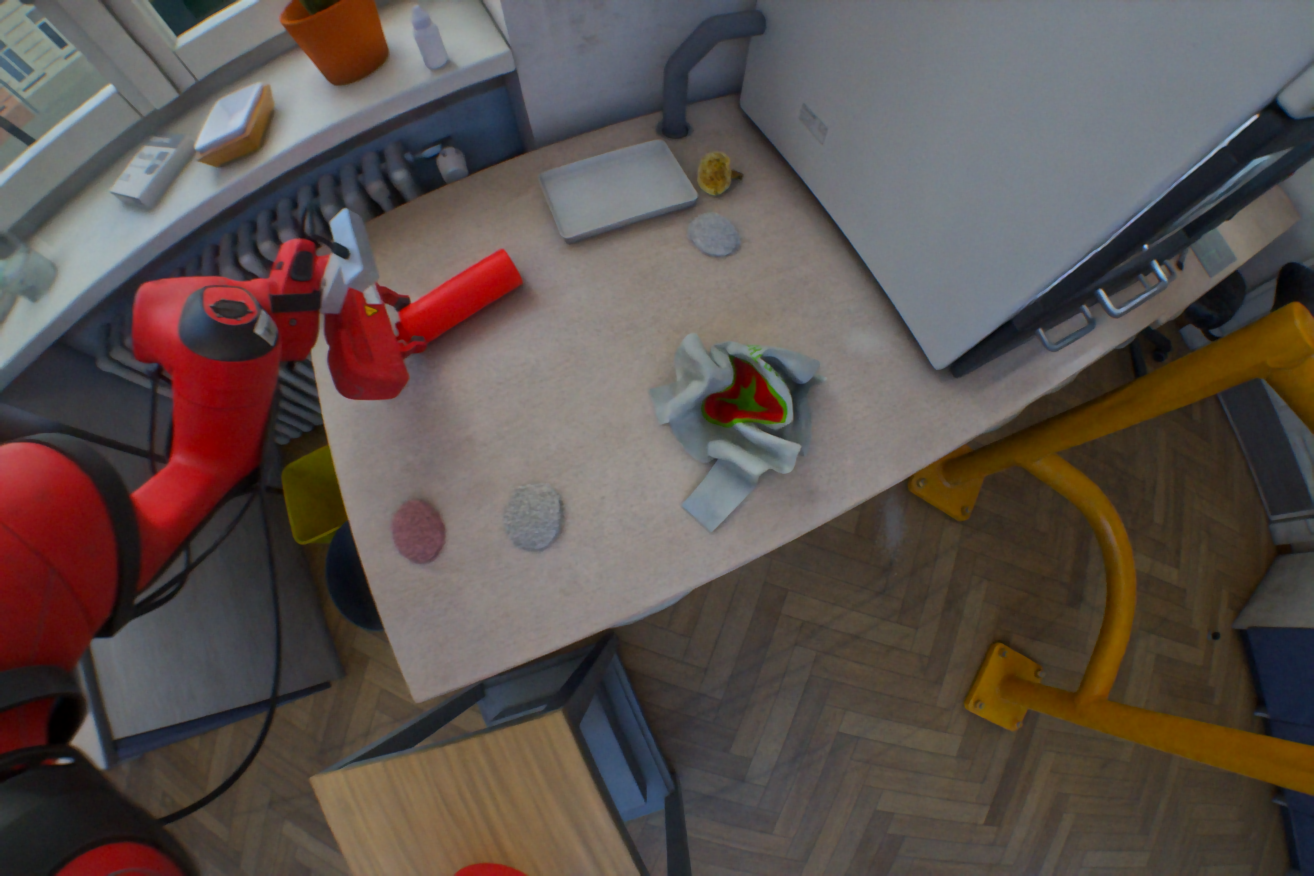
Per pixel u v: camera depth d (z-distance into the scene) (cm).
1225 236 79.7
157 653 63.1
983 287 44.0
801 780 116.7
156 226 44.7
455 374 58.6
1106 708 79.6
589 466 56.1
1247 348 42.5
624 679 111.0
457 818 47.9
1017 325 42.3
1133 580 91.6
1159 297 72.0
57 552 12.6
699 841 111.9
